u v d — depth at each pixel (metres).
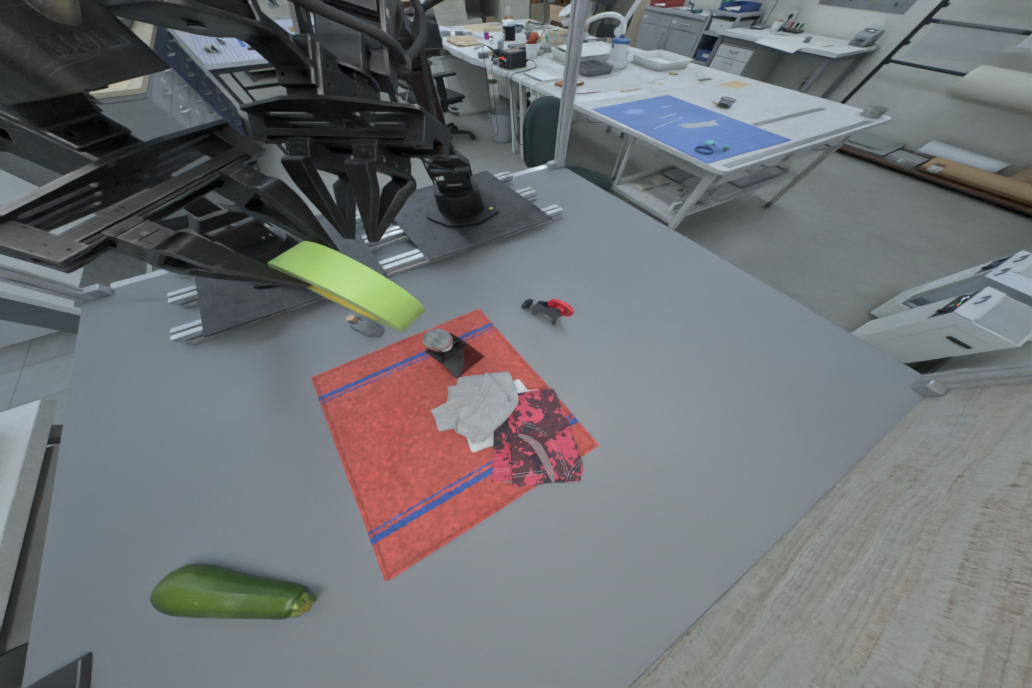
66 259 0.131
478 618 0.353
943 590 0.259
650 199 1.766
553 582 0.372
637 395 0.521
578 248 0.757
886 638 0.249
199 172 0.171
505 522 0.409
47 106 0.116
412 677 0.325
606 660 0.333
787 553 0.374
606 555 0.388
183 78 2.110
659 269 0.712
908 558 0.297
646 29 3.577
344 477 0.442
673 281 0.688
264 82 3.911
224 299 0.596
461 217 0.753
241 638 0.342
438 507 0.416
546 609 0.358
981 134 2.349
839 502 0.405
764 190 2.361
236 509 0.417
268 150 2.741
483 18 4.444
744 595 0.351
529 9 4.569
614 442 0.473
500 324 0.612
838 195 2.322
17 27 0.081
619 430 0.485
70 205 0.144
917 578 0.278
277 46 0.149
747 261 1.860
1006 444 0.357
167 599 0.327
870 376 0.545
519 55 1.980
